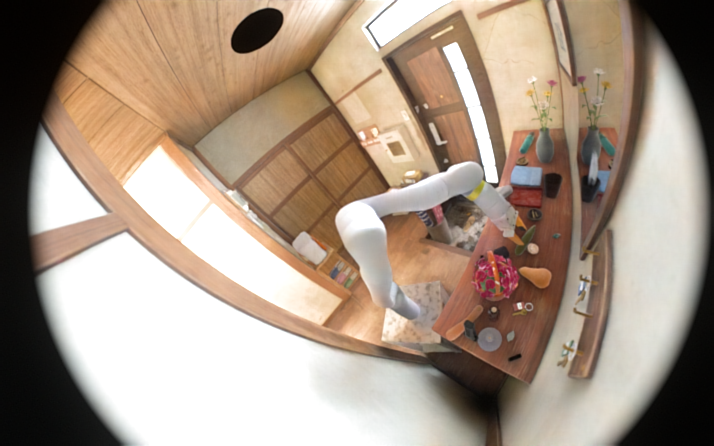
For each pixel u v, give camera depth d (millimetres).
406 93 1508
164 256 203
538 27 496
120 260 117
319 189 2372
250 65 982
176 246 255
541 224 577
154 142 720
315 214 2386
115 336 58
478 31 739
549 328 343
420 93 1500
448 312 588
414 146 1978
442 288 884
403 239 2207
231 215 1167
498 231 692
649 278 55
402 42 1103
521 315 427
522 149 865
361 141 2476
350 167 2572
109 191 141
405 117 1747
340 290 1895
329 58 1621
